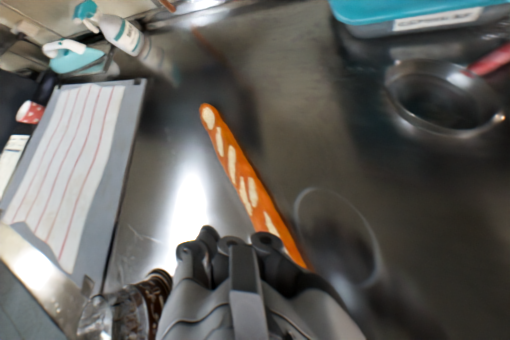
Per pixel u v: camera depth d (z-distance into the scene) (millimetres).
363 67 328
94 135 566
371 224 242
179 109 473
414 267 213
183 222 347
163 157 430
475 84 238
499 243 196
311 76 362
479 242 202
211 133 379
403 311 204
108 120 568
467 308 188
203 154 389
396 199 242
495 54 233
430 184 235
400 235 228
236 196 326
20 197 592
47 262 443
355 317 216
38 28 939
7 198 624
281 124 347
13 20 933
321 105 331
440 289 200
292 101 356
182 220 349
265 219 277
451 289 197
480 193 215
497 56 231
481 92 235
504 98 239
